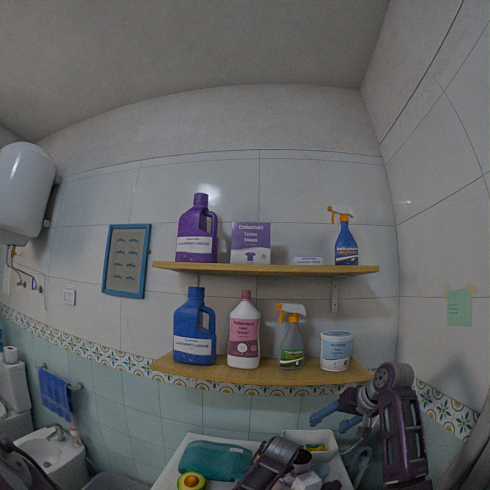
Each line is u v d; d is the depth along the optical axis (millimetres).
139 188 967
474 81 217
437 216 506
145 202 946
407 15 318
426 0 191
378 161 843
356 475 529
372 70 731
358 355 705
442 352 416
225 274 836
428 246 558
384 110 737
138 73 890
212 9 557
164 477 384
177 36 690
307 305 774
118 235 925
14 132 1054
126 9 482
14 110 835
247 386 737
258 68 905
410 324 621
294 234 831
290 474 383
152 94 1070
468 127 304
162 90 1047
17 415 628
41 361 868
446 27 200
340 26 572
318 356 729
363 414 313
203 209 760
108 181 1008
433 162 494
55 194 1070
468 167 342
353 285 763
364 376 505
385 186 817
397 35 436
